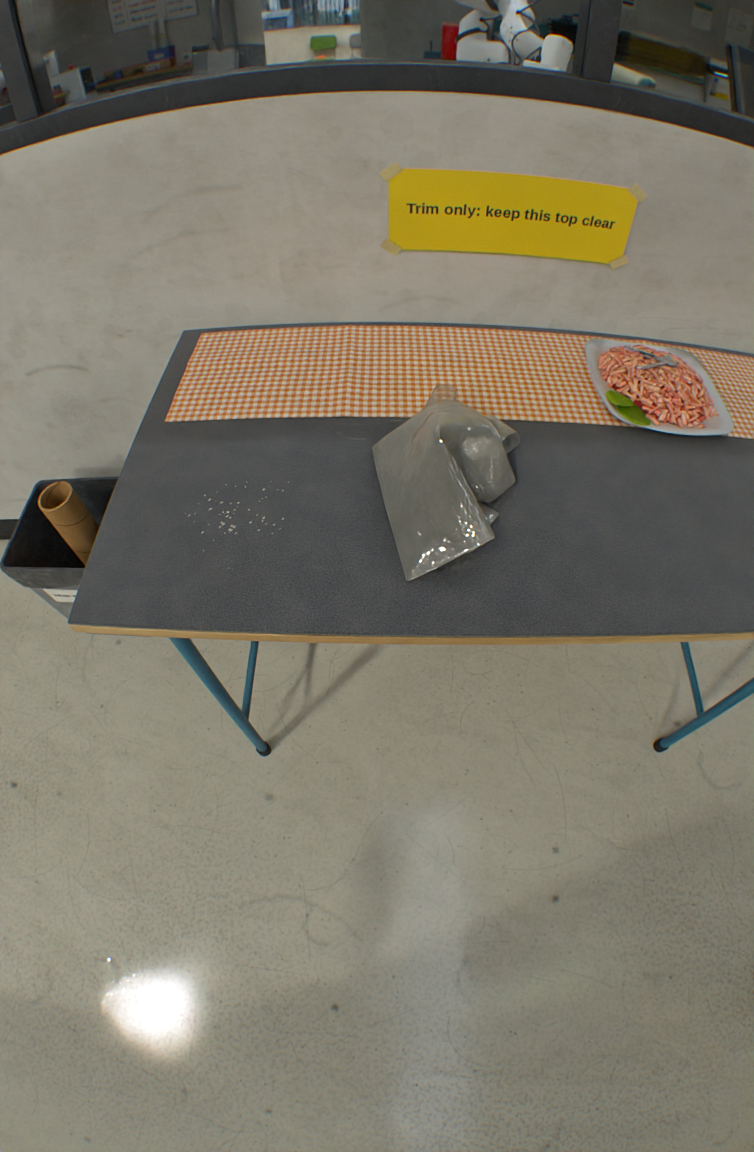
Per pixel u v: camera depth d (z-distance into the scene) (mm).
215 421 771
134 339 991
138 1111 751
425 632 575
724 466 704
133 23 3207
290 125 650
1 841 1094
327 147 681
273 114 634
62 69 3486
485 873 1069
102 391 1107
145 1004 905
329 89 615
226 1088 804
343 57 5925
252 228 800
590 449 721
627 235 762
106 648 1396
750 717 1221
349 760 1225
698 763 1169
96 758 1226
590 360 811
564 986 915
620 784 1159
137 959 962
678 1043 799
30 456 1287
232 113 629
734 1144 590
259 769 1216
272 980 949
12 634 1422
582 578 606
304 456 723
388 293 908
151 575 625
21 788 1174
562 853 1082
